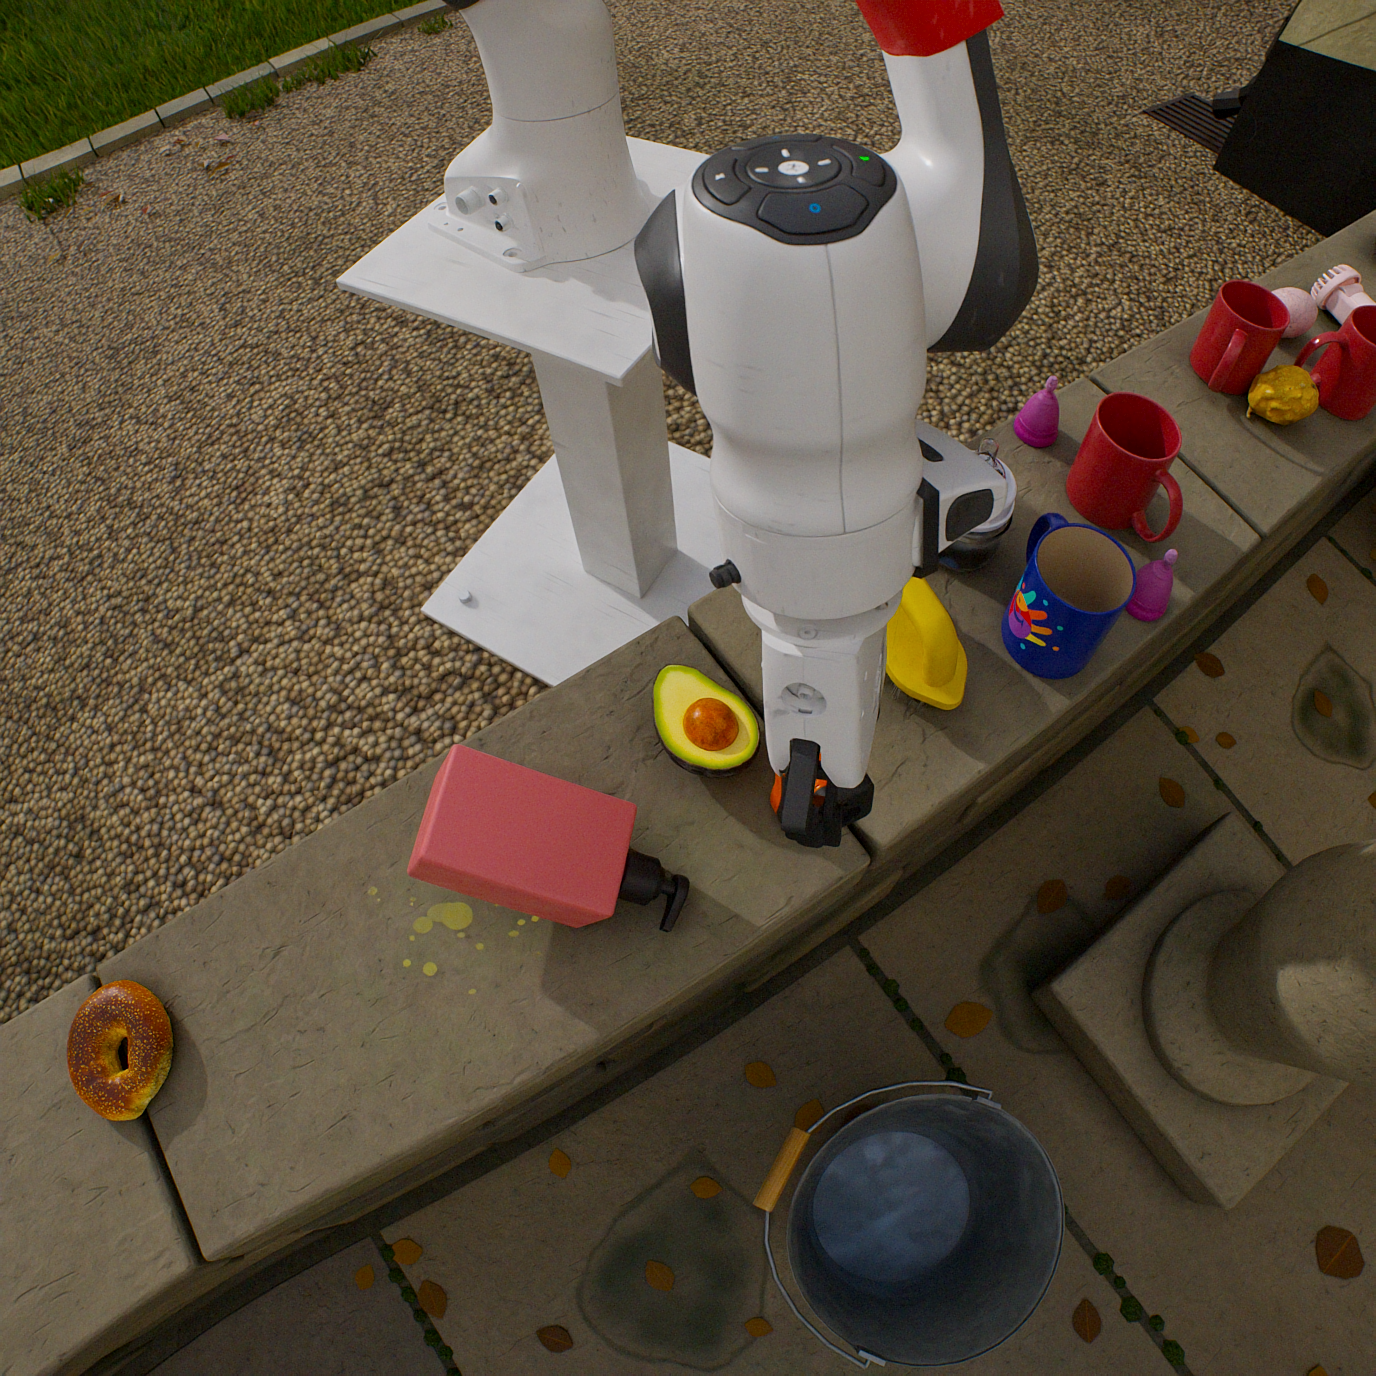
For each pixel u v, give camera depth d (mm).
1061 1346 849
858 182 256
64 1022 573
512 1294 919
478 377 1519
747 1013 1088
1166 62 2122
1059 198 1744
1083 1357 842
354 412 1501
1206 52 2150
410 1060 563
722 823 637
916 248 273
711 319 284
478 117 2037
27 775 1189
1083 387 825
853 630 386
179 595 1335
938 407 1427
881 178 259
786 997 1094
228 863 1111
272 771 1175
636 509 1106
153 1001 565
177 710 1231
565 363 694
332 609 1299
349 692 1229
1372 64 1471
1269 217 1723
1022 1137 783
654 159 834
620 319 706
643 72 2110
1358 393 768
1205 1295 862
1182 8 2303
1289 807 1155
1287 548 1311
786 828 426
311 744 1192
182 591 1338
